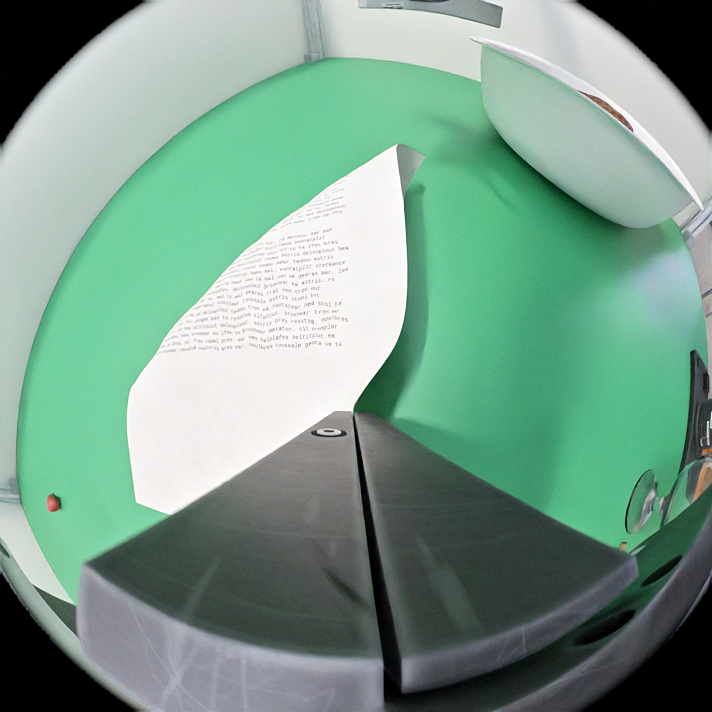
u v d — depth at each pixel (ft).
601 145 0.291
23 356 0.580
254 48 0.735
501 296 0.540
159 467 0.471
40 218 0.409
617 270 0.548
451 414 0.487
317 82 0.917
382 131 0.715
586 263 0.556
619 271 0.547
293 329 0.450
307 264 0.443
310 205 0.473
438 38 0.700
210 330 0.456
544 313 0.526
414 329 0.531
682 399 0.423
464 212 0.602
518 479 0.446
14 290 0.403
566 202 0.616
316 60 1.103
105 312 0.606
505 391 0.491
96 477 0.475
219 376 0.471
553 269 0.553
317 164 0.675
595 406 0.465
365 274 0.419
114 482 0.473
